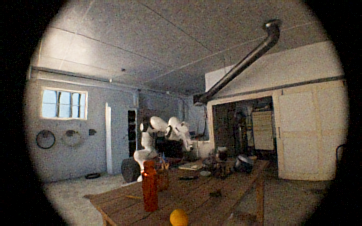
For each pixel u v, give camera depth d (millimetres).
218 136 4371
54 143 3175
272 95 3186
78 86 3838
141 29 2229
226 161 1510
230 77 3095
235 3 1768
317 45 2588
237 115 4938
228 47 2930
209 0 1721
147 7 1777
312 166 2554
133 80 4656
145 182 681
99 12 1751
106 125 4193
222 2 1755
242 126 4910
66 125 3515
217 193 824
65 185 2924
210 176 1157
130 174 3111
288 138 2894
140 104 5430
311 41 2575
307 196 1984
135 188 969
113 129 4056
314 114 2599
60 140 3294
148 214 649
